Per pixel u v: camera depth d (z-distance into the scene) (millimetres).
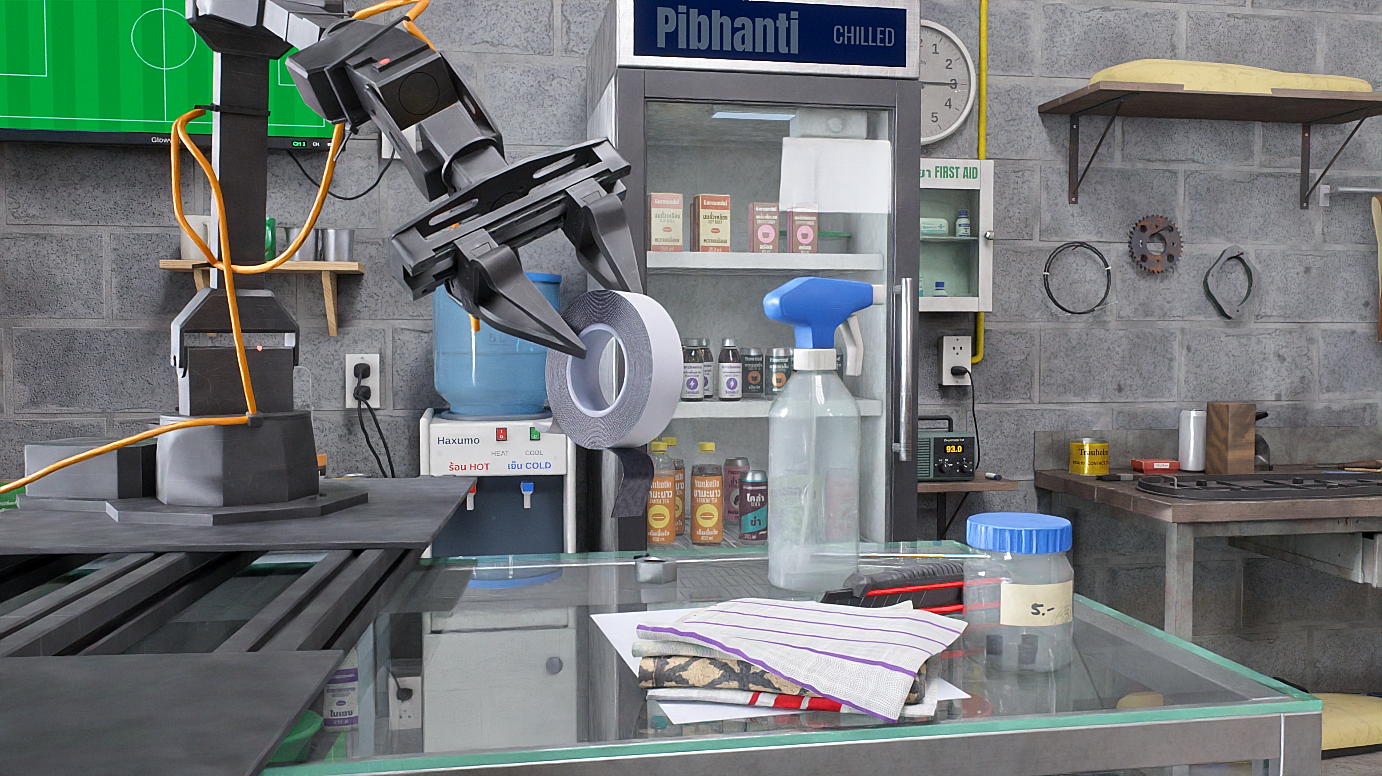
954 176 2776
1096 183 2981
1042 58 2939
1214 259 3051
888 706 594
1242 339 3078
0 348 2533
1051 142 2954
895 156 2216
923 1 2877
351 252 2569
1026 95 2936
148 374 2589
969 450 2740
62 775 403
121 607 723
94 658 548
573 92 2732
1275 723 631
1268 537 2882
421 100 714
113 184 2559
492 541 2472
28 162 2527
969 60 2864
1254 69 2746
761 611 715
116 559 2122
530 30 2708
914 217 2227
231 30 965
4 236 2525
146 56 2461
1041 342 2973
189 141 930
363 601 795
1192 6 3011
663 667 634
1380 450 3156
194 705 479
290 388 1038
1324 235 3108
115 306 2572
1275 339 3096
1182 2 3002
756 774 579
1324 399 3130
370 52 729
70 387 2562
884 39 2204
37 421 2553
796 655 621
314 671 527
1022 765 605
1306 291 3105
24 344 2541
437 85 716
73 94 2439
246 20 880
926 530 2939
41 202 2535
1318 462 3124
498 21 2693
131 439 969
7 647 589
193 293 2600
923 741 594
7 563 864
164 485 980
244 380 961
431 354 2699
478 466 2348
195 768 410
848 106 2197
